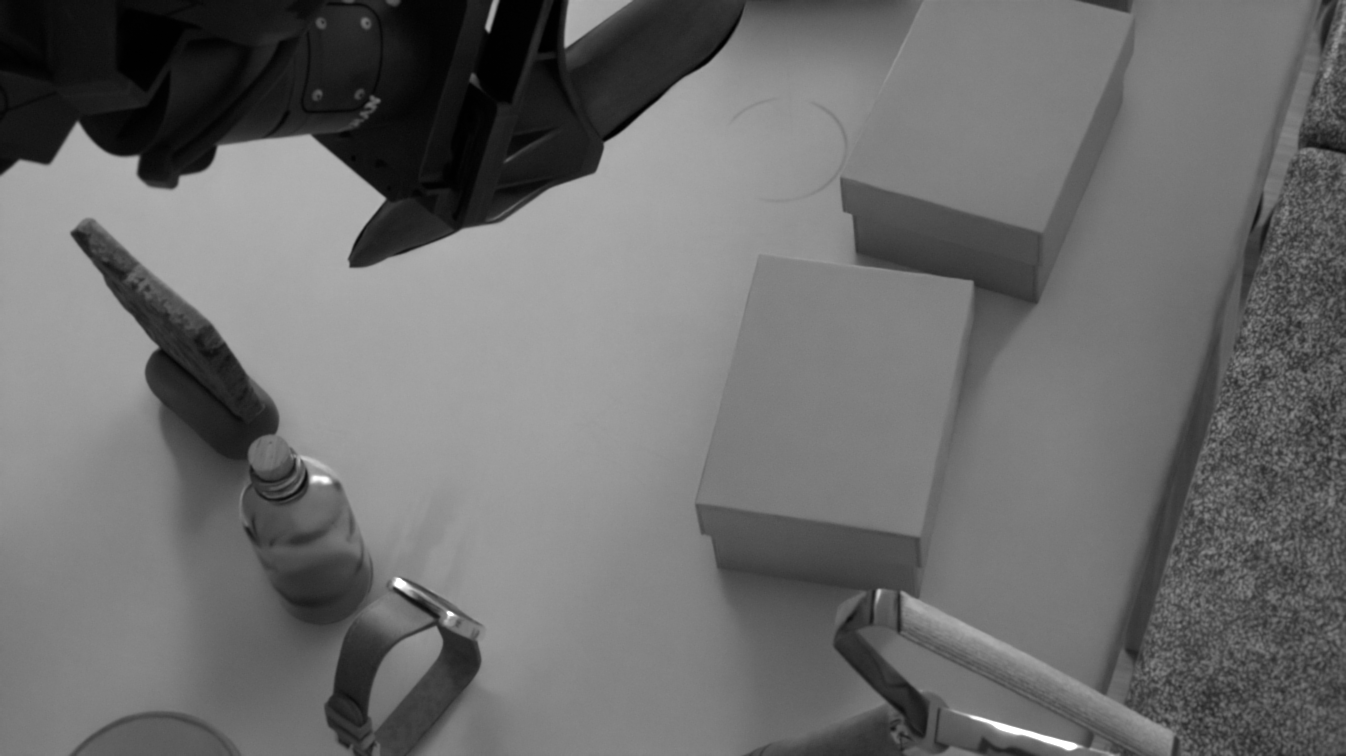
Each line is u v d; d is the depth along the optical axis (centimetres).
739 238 115.9
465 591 108.2
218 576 109.7
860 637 90.3
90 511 112.0
